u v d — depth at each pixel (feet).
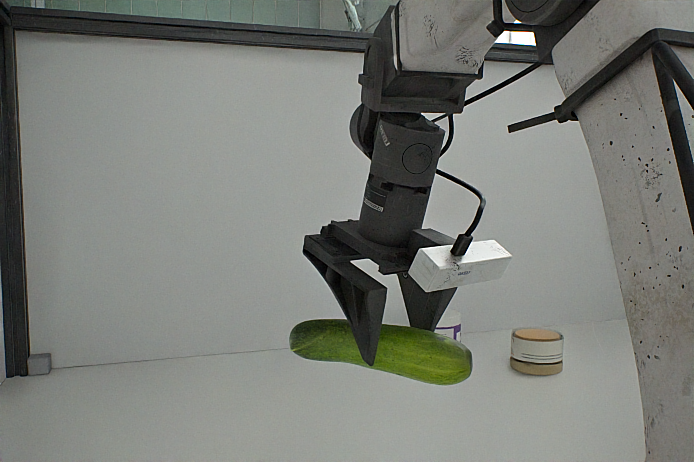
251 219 3.466
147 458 2.178
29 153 3.098
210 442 2.309
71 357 3.236
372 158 1.735
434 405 2.682
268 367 3.228
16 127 2.997
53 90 3.108
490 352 3.500
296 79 3.480
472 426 2.454
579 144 4.092
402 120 1.661
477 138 3.858
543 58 0.879
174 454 2.209
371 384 2.958
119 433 2.392
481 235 3.922
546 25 0.848
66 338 3.221
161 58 3.252
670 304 0.696
